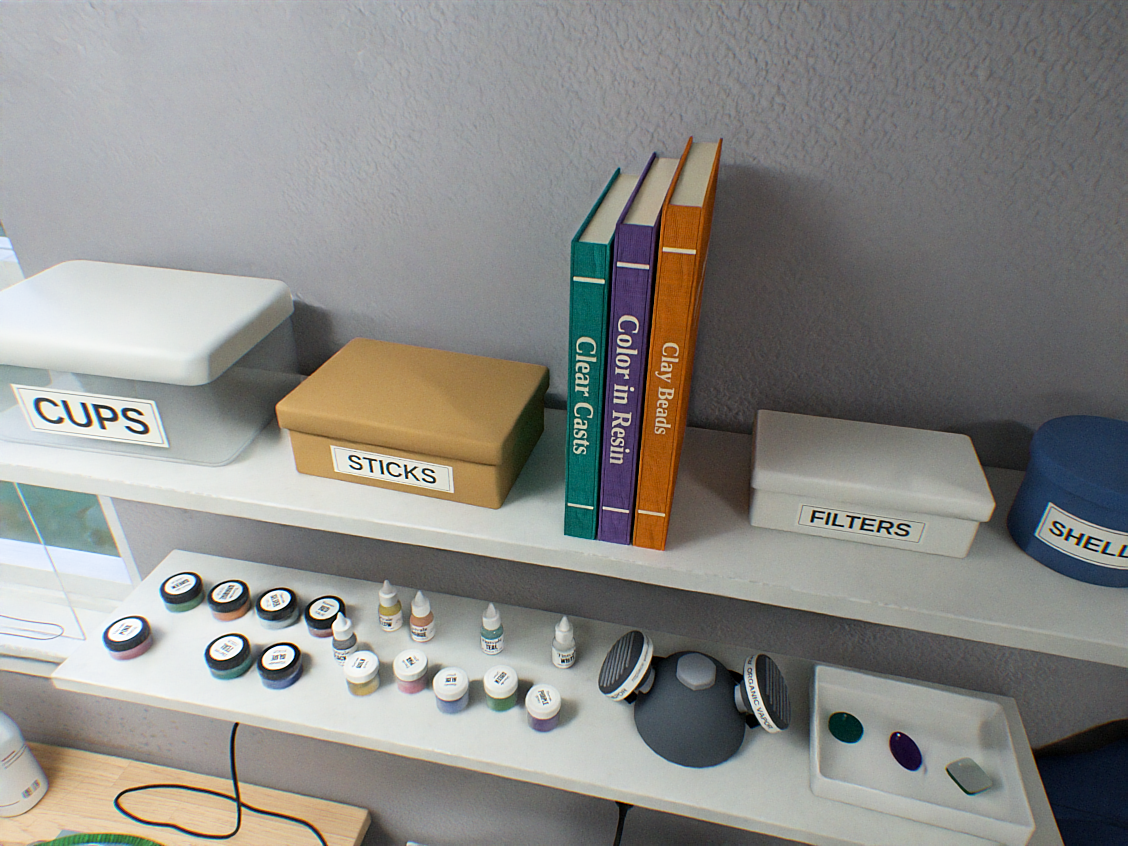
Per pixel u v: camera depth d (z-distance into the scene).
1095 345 0.572
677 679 0.676
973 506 0.506
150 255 0.699
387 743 0.694
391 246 0.645
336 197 0.632
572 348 0.461
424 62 0.562
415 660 0.727
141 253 0.700
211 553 0.900
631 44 0.528
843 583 0.511
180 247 0.688
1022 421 0.614
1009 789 0.661
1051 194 0.525
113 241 0.699
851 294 0.587
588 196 0.588
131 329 0.565
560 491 0.584
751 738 0.703
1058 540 0.516
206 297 0.614
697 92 0.536
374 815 1.133
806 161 0.545
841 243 0.569
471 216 0.616
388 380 0.595
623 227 0.416
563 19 0.529
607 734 0.702
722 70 0.525
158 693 0.729
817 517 0.539
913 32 0.493
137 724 1.130
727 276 0.599
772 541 0.543
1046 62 0.488
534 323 0.655
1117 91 0.490
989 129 0.512
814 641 0.781
